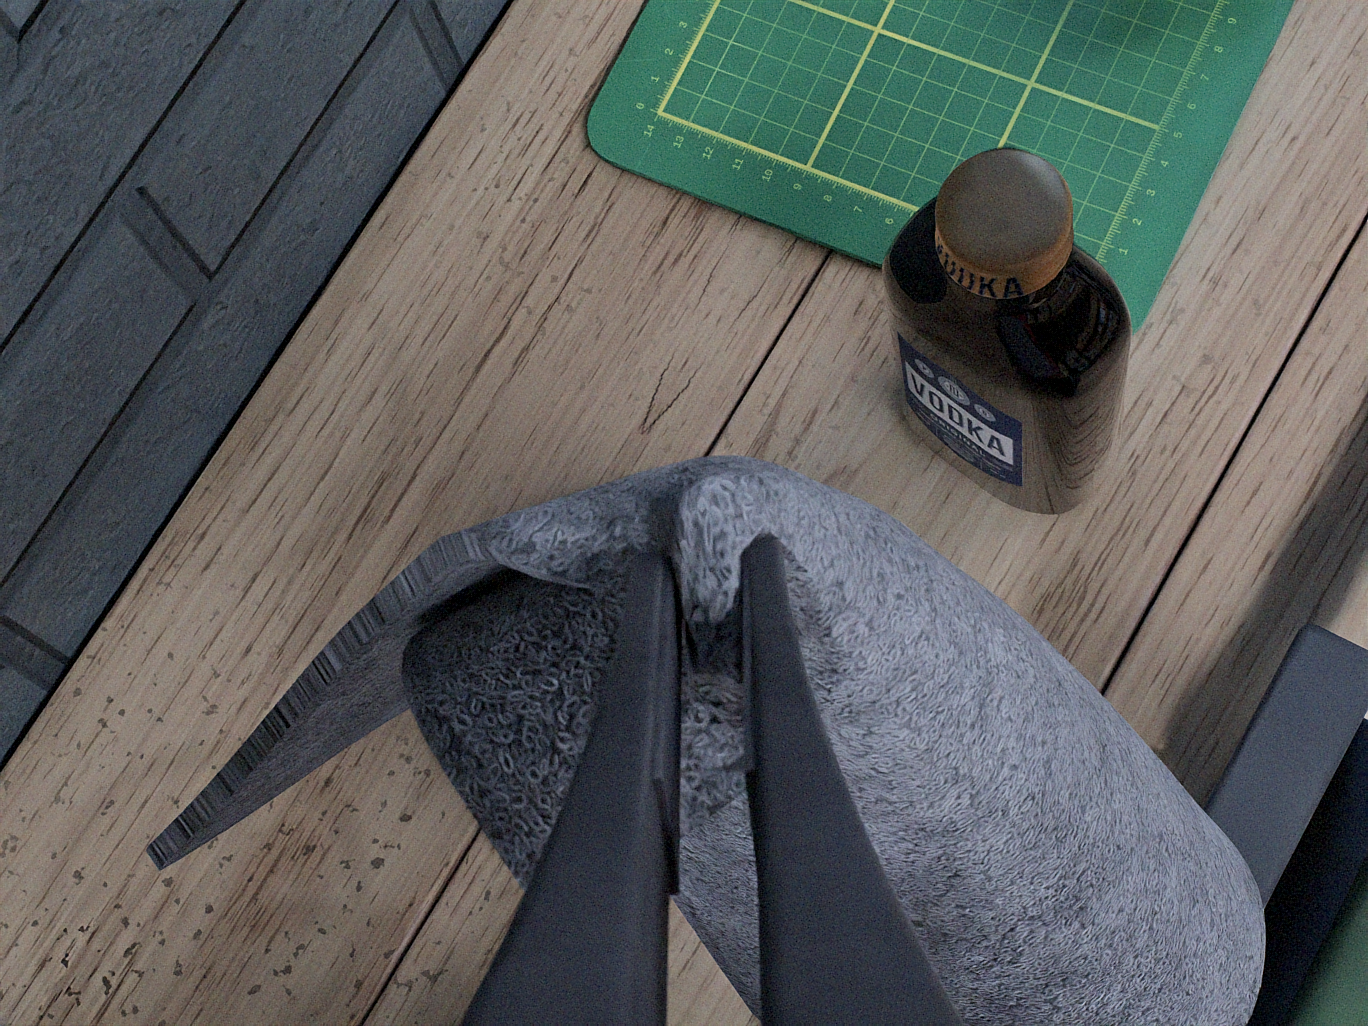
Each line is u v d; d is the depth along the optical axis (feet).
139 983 2.109
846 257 2.245
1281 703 1.703
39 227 1.878
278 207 2.196
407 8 2.239
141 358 2.105
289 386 2.282
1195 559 2.101
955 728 1.103
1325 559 2.085
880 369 2.203
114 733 2.190
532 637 1.004
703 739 0.971
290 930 2.106
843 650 1.014
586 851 0.743
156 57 1.912
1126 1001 1.363
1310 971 1.731
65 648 2.228
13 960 2.132
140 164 1.962
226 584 2.223
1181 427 2.143
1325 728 1.693
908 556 1.056
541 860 0.744
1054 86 2.260
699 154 2.289
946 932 1.274
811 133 2.280
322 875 2.118
